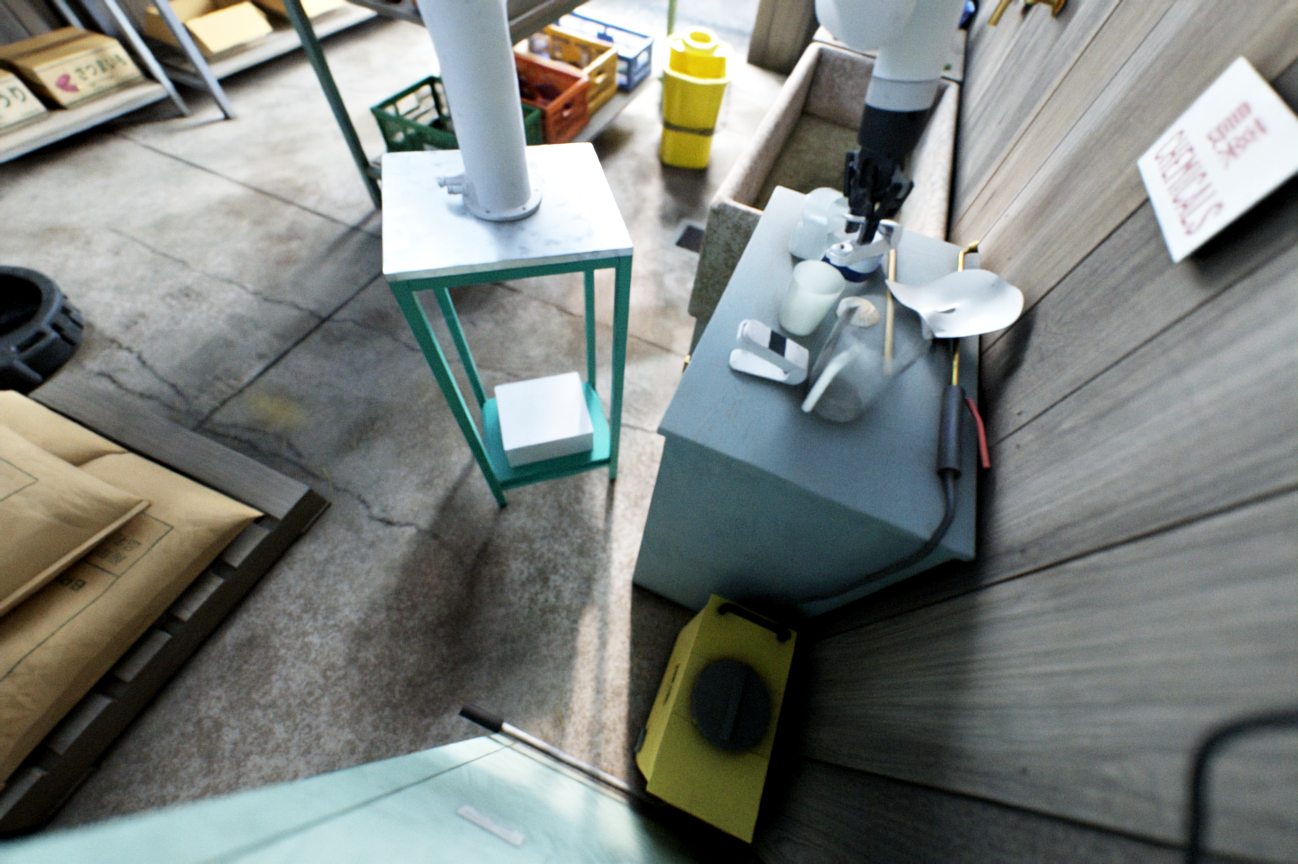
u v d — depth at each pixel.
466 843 0.393
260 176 2.054
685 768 0.743
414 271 0.644
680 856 0.739
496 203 0.709
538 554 1.311
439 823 0.407
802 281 0.754
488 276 0.689
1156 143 0.503
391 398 1.527
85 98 1.959
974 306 0.706
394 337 1.662
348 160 2.187
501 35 0.547
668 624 1.251
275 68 2.557
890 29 0.451
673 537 0.888
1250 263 0.370
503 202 0.709
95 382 1.440
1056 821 0.352
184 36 1.986
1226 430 0.337
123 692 0.968
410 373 1.588
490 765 0.713
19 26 1.938
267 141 2.195
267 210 1.942
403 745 1.051
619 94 2.421
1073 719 0.360
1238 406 0.335
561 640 1.201
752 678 0.803
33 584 0.852
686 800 0.721
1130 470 0.399
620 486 1.451
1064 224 0.642
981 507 0.578
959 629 0.526
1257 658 0.270
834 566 0.712
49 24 2.005
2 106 1.776
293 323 1.645
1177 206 0.440
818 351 0.674
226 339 1.579
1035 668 0.411
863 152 0.626
